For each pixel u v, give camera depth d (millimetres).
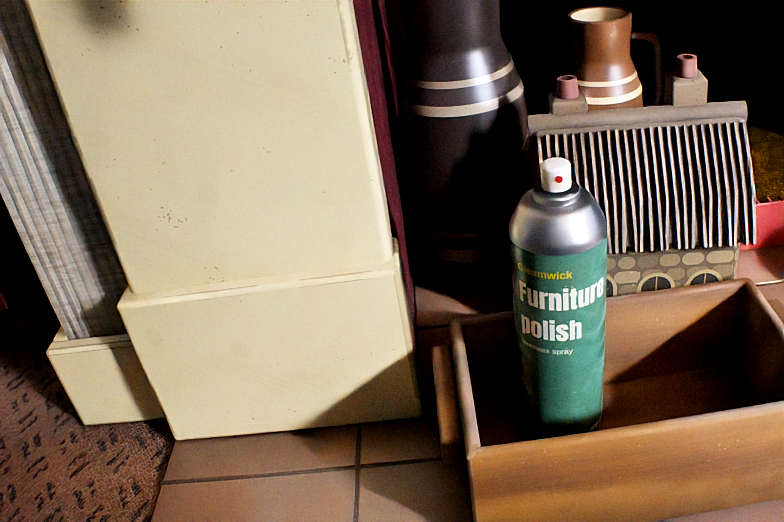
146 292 493
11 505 528
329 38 399
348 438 538
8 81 443
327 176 446
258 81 412
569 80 531
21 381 662
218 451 544
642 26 874
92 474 547
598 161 526
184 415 541
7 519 516
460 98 583
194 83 412
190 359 511
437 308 657
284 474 517
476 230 640
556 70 841
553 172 387
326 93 417
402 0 572
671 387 517
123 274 527
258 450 540
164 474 532
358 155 439
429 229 659
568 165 389
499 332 501
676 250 537
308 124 427
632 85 681
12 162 475
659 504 425
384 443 528
